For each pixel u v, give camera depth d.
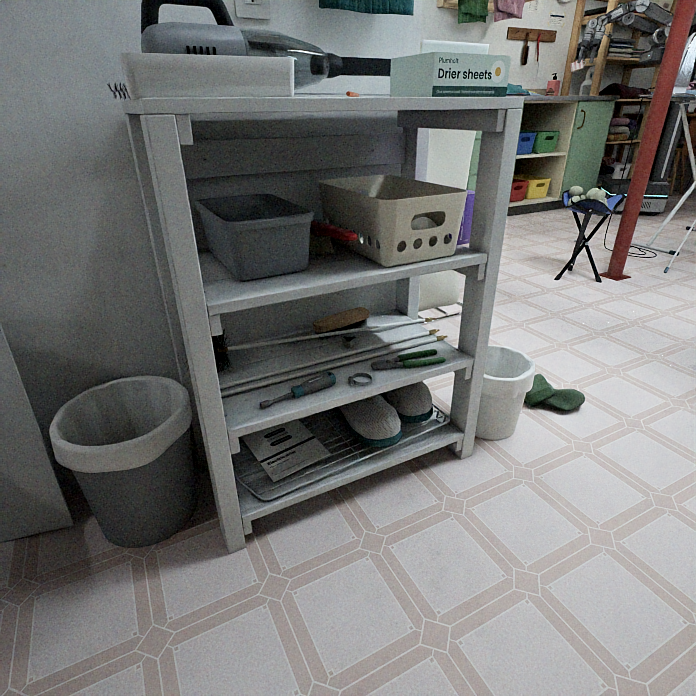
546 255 2.869
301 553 0.968
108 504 0.912
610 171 4.479
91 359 1.021
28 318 0.932
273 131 1.004
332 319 1.173
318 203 1.119
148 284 1.013
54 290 0.933
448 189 0.943
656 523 1.027
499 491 1.118
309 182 1.087
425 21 3.466
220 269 0.889
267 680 0.754
